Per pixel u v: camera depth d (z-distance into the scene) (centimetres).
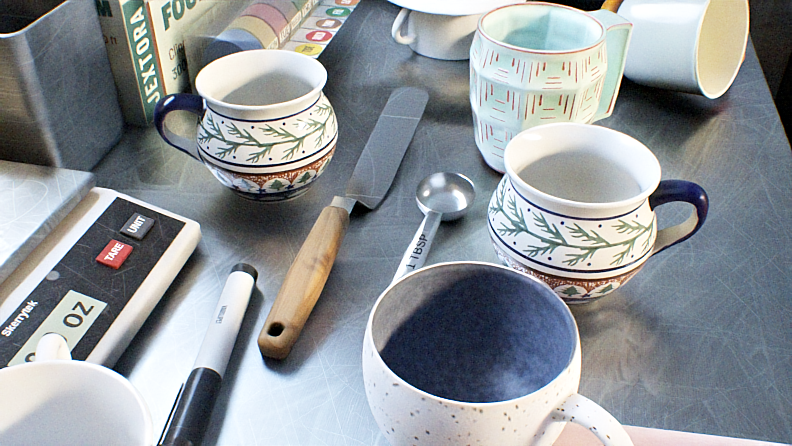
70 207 46.8
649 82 66.6
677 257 50.2
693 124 64.3
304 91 56.8
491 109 54.2
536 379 38.4
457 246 51.0
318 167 53.0
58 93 52.4
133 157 59.6
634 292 47.4
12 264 42.2
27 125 51.4
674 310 46.1
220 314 43.2
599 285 43.1
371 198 54.8
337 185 56.7
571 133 47.1
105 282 44.0
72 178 48.3
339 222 48.4
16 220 44.7
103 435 27.3
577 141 47.2
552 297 36.0
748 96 68.4
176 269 47.4
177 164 58.8
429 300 39.0
